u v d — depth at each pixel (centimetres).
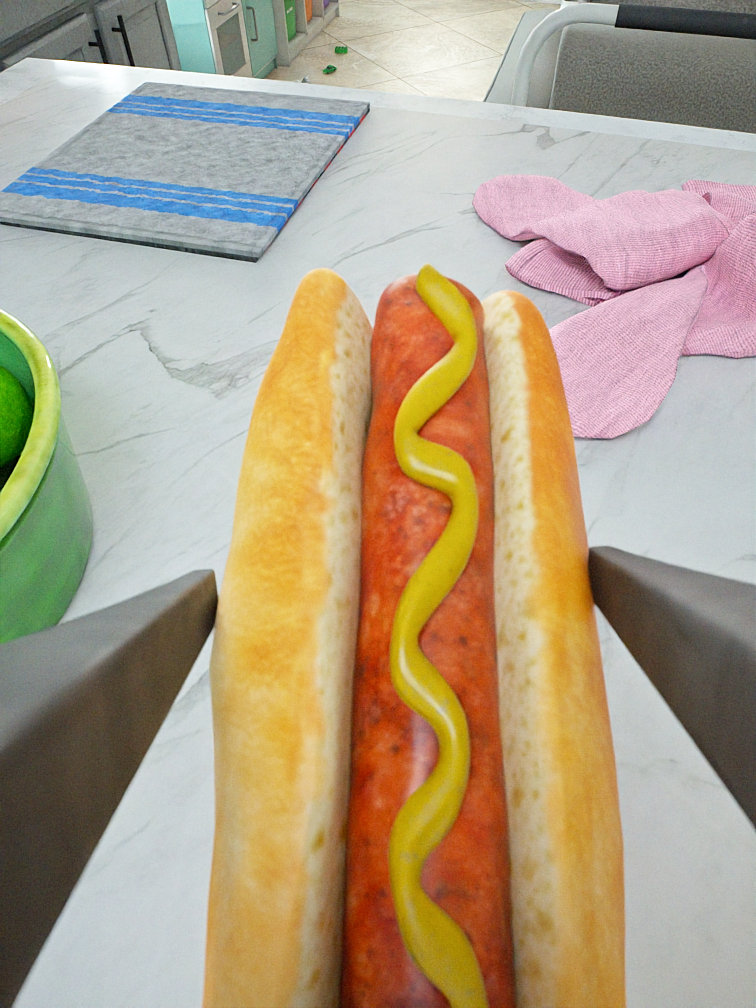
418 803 8.0
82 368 38.8
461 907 7.8
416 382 11.2
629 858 22.4
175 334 40.7
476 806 8.5
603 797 9.0
